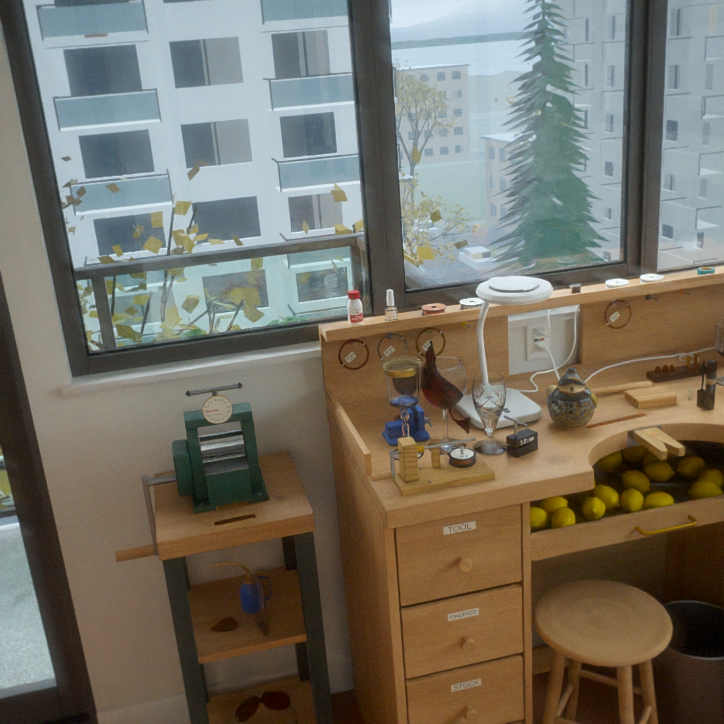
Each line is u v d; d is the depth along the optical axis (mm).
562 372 2315
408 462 1752
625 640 1953
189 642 1941
